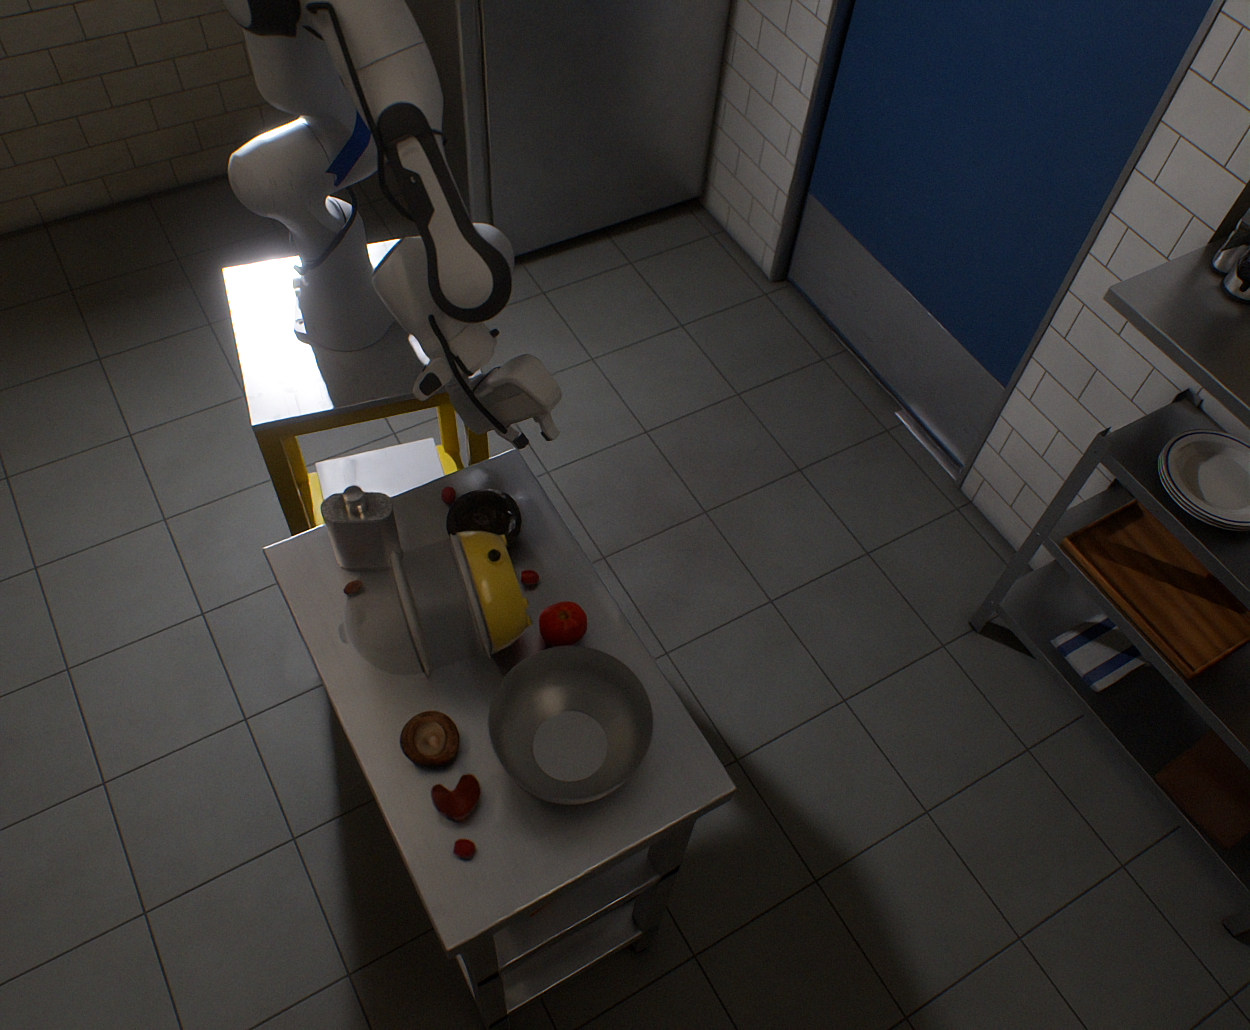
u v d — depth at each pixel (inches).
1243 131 68.05
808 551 102.69
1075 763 91.86
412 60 47.30
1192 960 82.94
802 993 79.47
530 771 50.35
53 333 111.86
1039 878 85.81
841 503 106.35
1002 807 89.06
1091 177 81.47
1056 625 93.33
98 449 103.62
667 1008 78.19
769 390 114.51
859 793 88.87
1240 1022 80.54
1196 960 82.96
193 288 117.12
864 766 90.29
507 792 50.28
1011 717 93.97
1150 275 70.57
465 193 112.65
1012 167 87.92
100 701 88.73
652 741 52.30
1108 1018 80.01
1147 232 77.21
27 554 96.31
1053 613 94.03
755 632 97.07
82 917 78.90
